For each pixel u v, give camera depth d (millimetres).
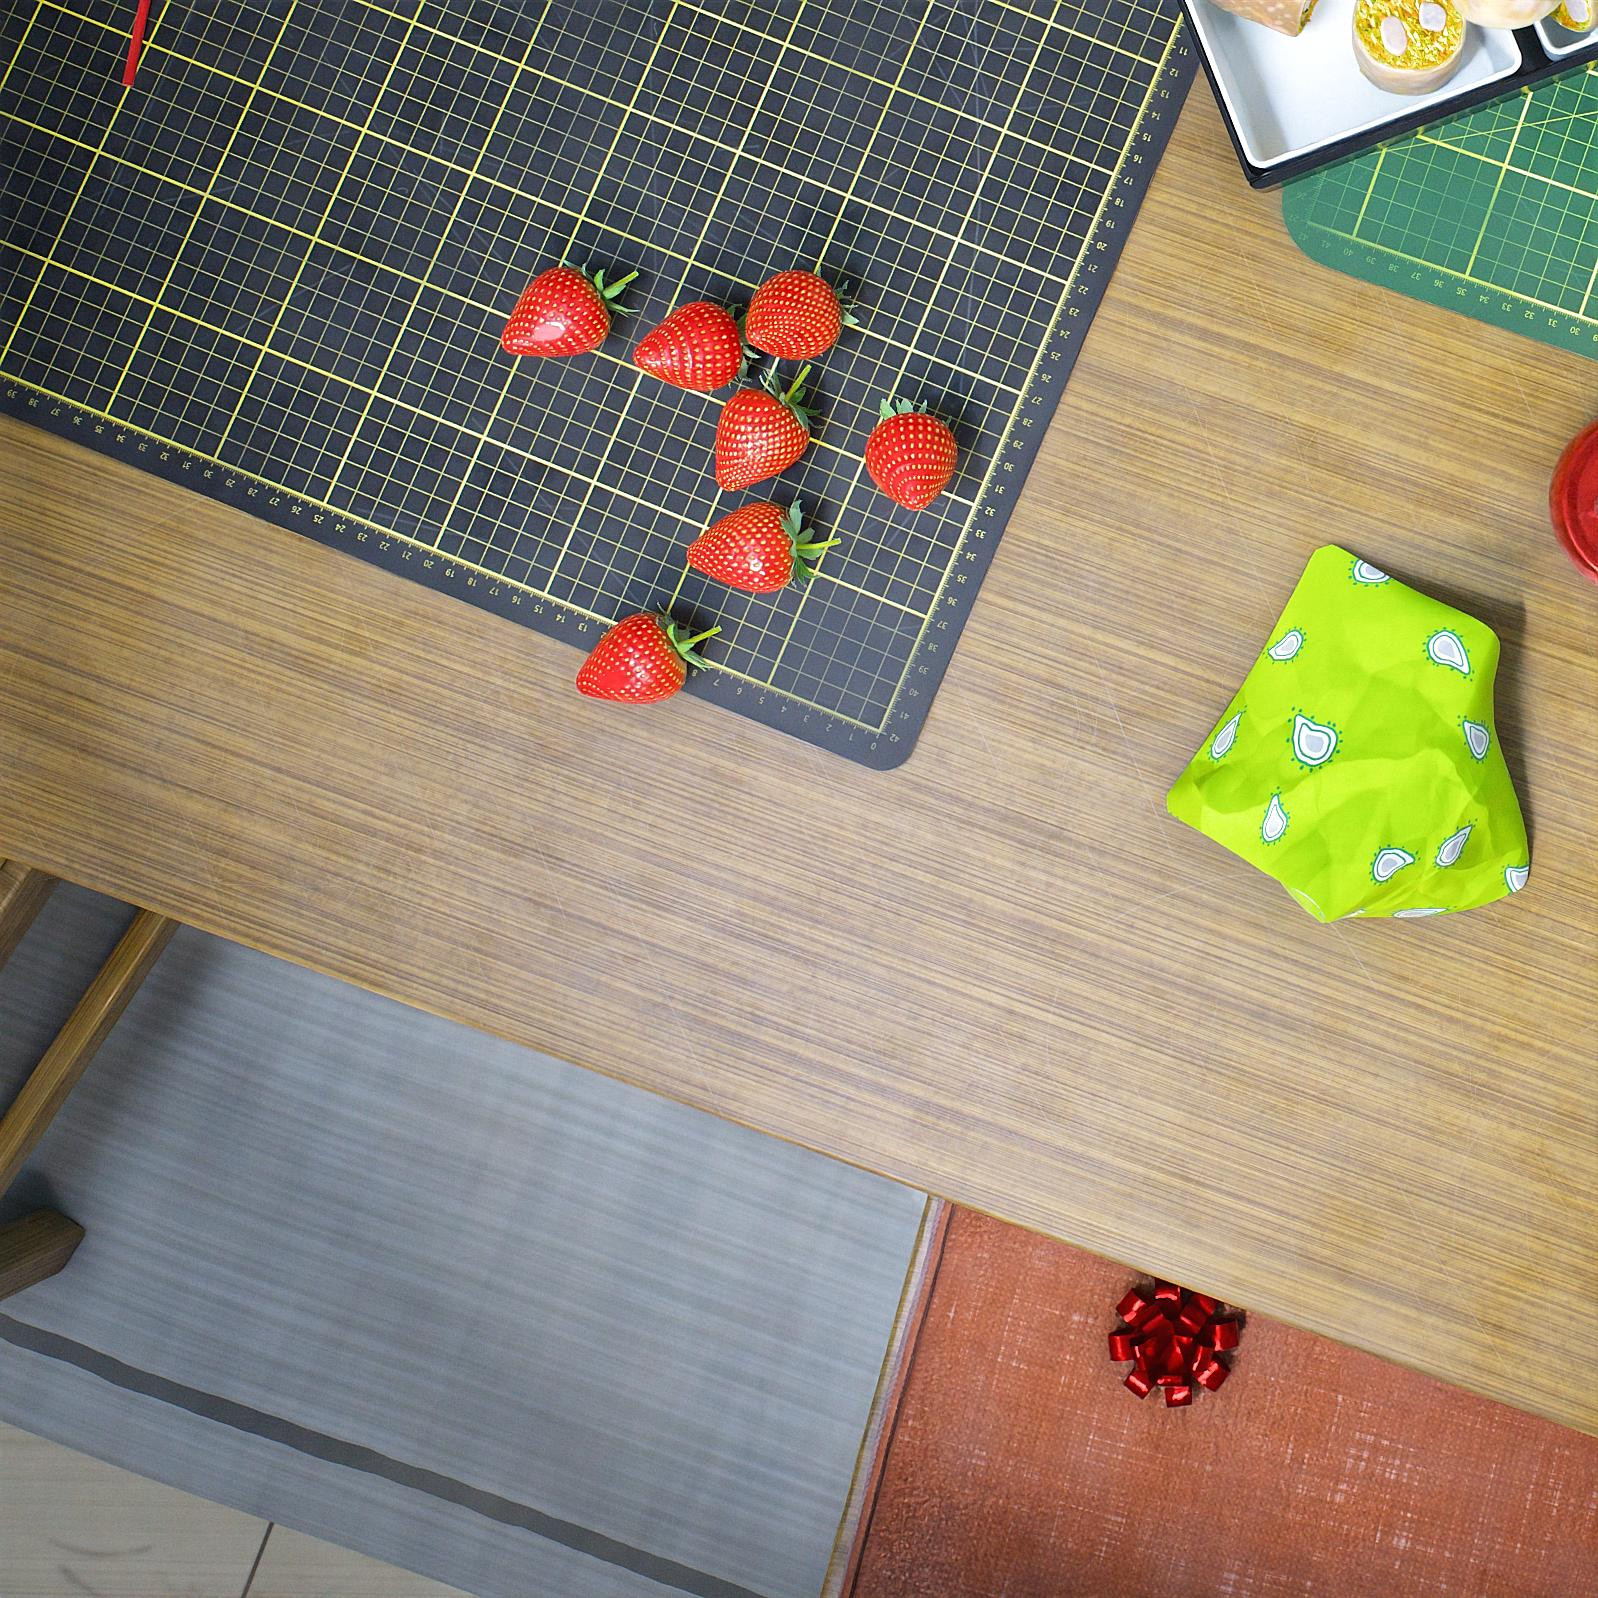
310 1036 1735
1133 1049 996
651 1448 1703
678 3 1042
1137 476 1021
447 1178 1724
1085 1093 994
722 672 1011
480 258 1030
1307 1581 1230
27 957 1741
